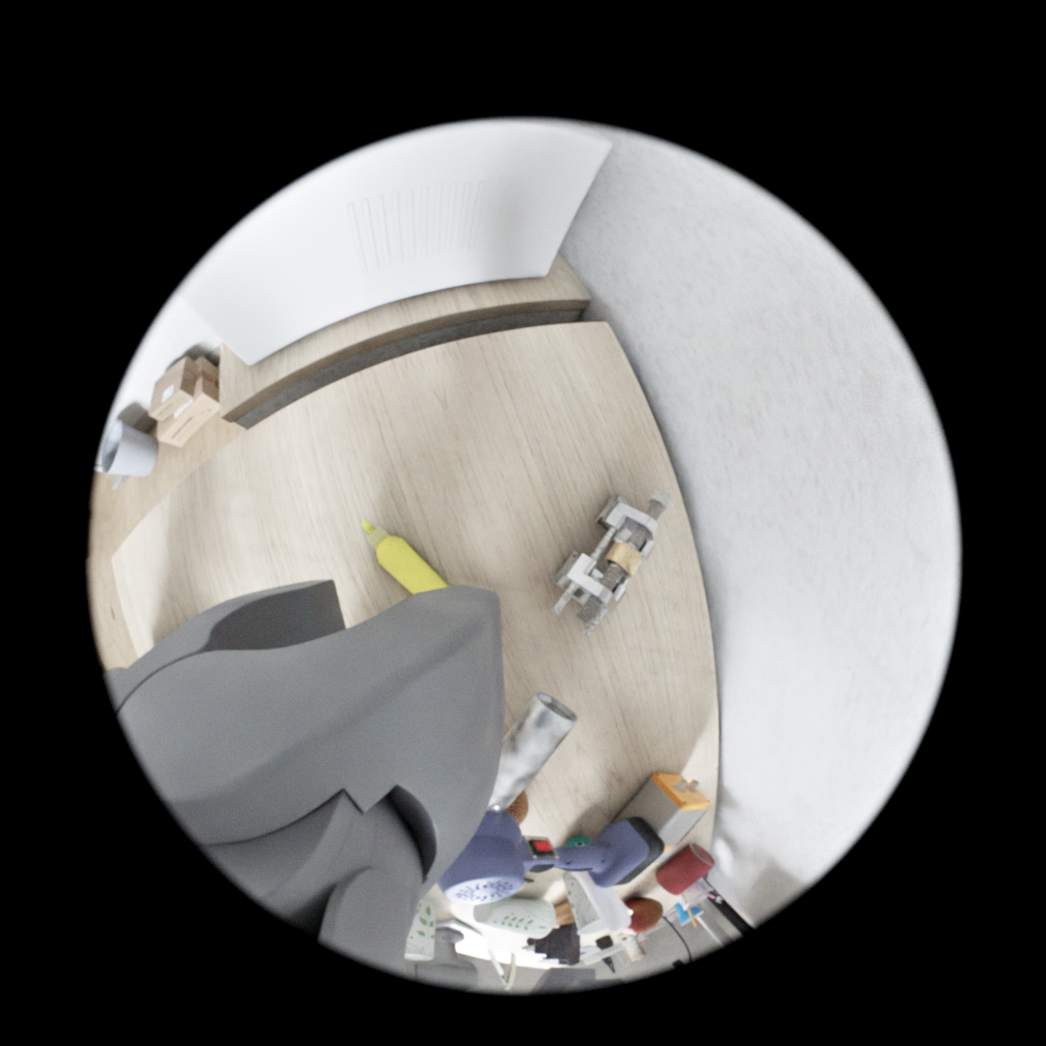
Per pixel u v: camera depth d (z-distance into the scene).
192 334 0.388
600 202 0.154
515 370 0.221
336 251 0.115
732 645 0.293
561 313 0.286
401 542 0.194
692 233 0.116
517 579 0.231
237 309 0.104
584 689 0.251
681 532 0.267
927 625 0.062
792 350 0.115
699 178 0.065
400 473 0.205
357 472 0.197
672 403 0.255
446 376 0.208
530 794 0.246
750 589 0.246
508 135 0.052
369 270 0.153
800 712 0.196
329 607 0.110
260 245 0.065
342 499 0.195
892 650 0.094
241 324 0.121
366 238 0.117
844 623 0.142
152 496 0.568
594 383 0.238
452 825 0.058
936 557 0.054
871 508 0.104
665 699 0.276
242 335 0.132
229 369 0.172
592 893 0.185
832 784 0.135
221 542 0.167
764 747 0.254
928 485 0.053
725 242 0.100
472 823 0.069
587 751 0.257
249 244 0.058
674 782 0.269
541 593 0.236
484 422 0.218
